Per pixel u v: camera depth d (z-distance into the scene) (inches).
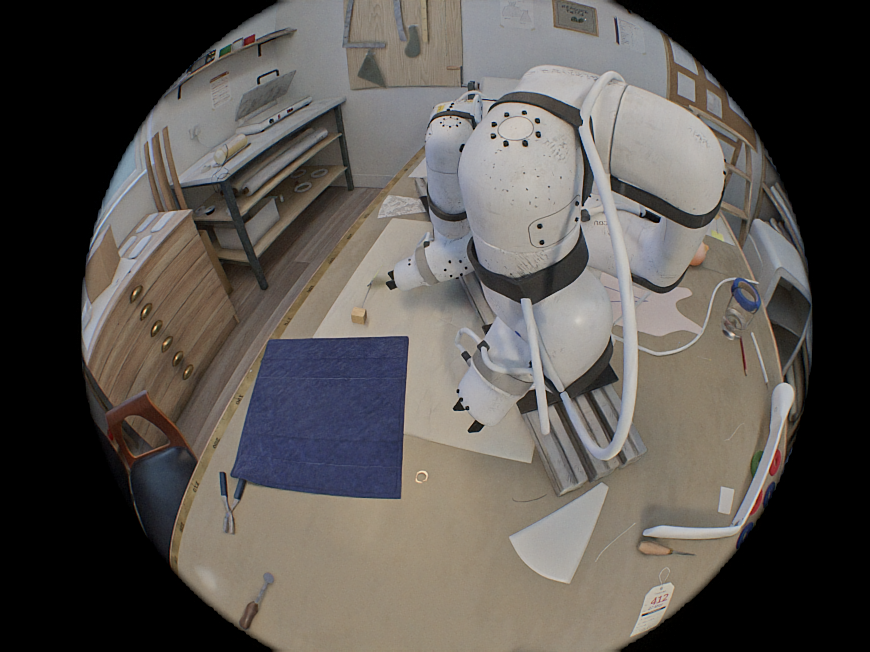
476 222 9.04
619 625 12.62
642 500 18.35
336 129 102.54
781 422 16.37
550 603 14.85
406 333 27.70
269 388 24.53
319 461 20.99
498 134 7.51
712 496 17.32
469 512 19.01
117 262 46.33
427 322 28.34
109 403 53.33
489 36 70.12
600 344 11.49
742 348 24.88
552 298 10.92
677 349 25.34
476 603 15.29
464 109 20.54
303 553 17.08
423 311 29.10
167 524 25.44
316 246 95.70
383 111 94.86
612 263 15.13
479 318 27.94
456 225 23.13
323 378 25.03
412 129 97.65
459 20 67.32
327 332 28.01
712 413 21.58
